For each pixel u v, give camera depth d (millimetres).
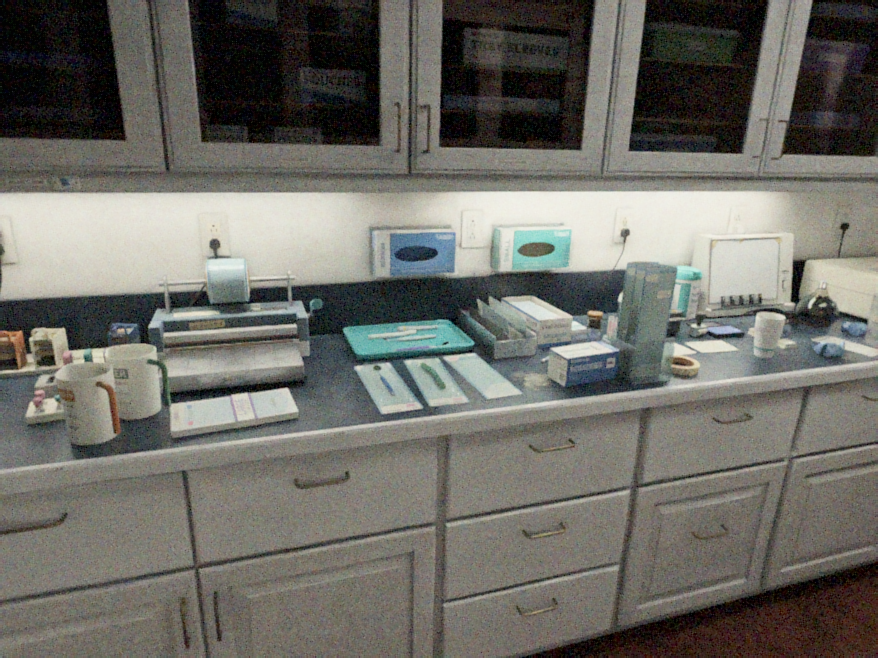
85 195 1479
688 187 1686
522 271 1931
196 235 1588
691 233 2097
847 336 1886
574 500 1483
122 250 1543
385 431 1224
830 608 1926
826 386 1641
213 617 1252
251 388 1384
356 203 1696
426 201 1759
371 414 1271
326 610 1340
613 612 1680
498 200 1829
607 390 1426
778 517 1766
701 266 2049
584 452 1437
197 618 1242
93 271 1536
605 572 1589
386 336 1736
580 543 1527
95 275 1541
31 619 1129
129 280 1570
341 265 1737
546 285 1953
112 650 1203
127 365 1178
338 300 1747
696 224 2092
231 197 1587
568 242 1874
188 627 1241
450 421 1266
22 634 1139
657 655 1731
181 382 1329
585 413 1376
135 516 1131
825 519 1828
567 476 1443
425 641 1461
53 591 1148
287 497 1221
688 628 1831
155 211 1539
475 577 1449
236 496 1185
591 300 2027
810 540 1837
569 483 1452
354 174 1383
